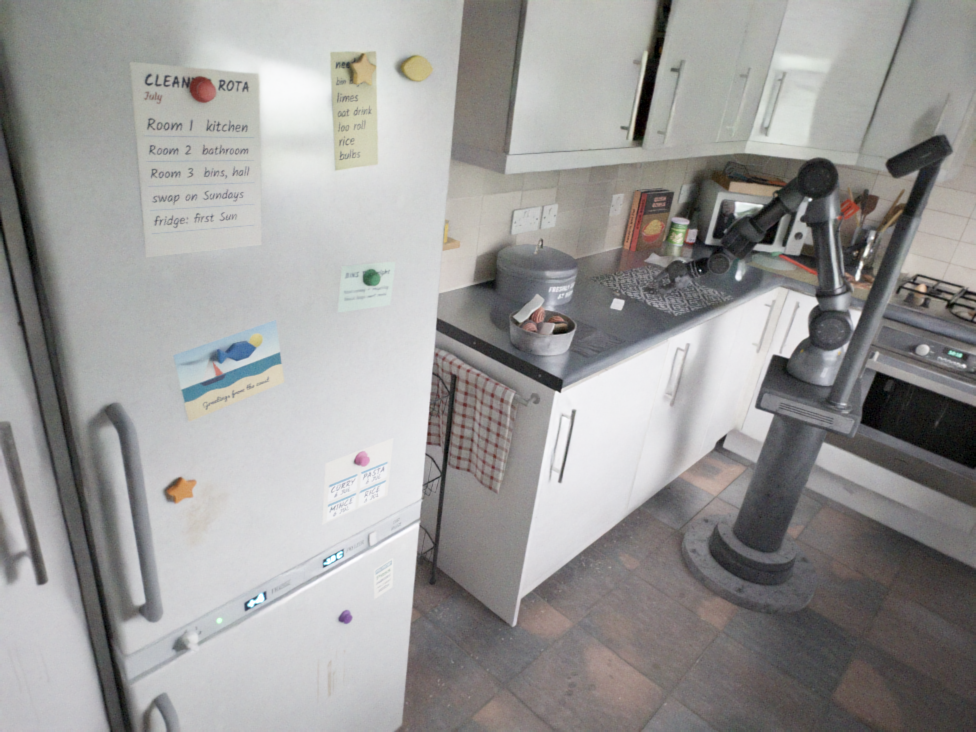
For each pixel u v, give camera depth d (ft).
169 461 2.967
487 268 7.530
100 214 2.372
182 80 2.398
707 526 8.571
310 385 3.404
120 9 2.180
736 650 7.003
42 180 2.204
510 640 6.788
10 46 2.017
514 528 6.504
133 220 2.462
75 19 2.102
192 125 2.483
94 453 2.697
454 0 3.143
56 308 2.404
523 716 6.045
